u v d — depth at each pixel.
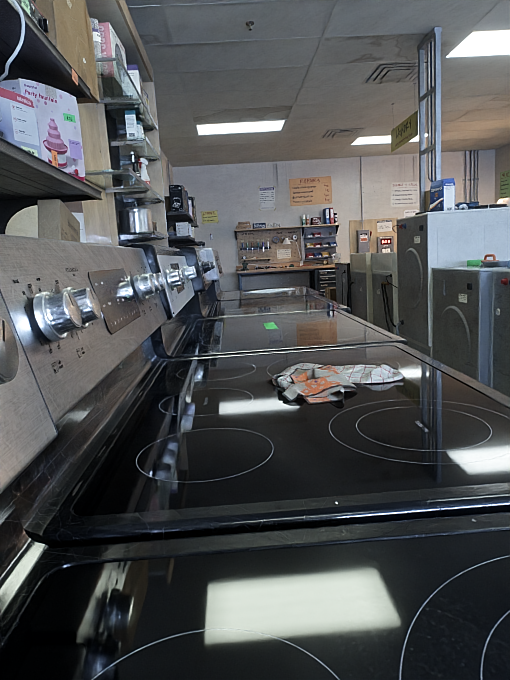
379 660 0.275
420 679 0.261
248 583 0.347
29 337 0.426
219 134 6.998
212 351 1.227
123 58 3.242
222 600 0.331
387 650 0.282
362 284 5.563
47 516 0.452
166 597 0.338
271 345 1.257
